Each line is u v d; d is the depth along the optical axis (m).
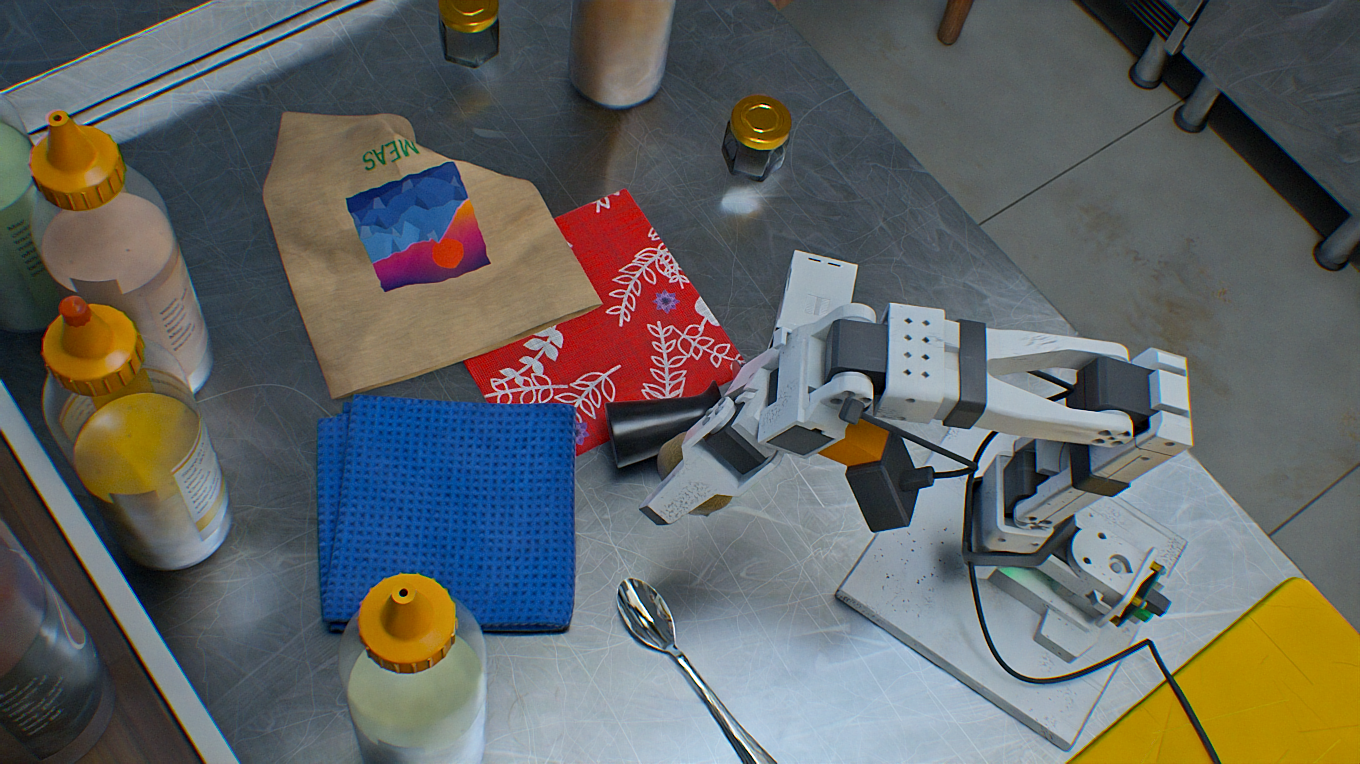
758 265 1.100
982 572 0.956
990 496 0.909
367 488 0.970
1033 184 2.298
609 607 0.966
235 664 0.921
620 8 1.049
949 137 2.322
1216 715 0.958
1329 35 1.998
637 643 0.957
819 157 1.152
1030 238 2.250
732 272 1.095
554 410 1.008
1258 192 2.342
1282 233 2.310
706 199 1.122
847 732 0.946
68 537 0.783
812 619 0.978
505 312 1.045
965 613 0.978
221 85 1.119
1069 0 2.484
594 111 1.148
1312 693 0.973
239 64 1.130
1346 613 2.023
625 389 1.038
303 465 0.986
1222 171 2.353
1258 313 2.235
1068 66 2.417
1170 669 0.990
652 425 0.982
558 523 0.972
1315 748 0.955
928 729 0.953
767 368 0.827
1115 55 2.440
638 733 0.930
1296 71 2.072
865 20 2.413
